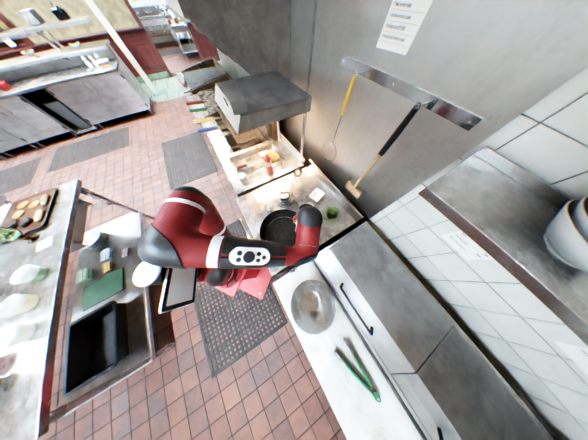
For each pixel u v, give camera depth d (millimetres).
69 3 2692
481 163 394
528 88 294
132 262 1426
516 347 543
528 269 254
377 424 547
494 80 328
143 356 1086
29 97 2240
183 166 2453
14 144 2450
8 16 2434
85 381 952
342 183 1078
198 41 4100
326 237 940
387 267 680
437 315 587
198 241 321
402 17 409
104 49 2439
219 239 345
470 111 387
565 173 302
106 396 1148
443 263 671
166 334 1363
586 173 278
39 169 2426
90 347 1096
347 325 705
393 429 540
